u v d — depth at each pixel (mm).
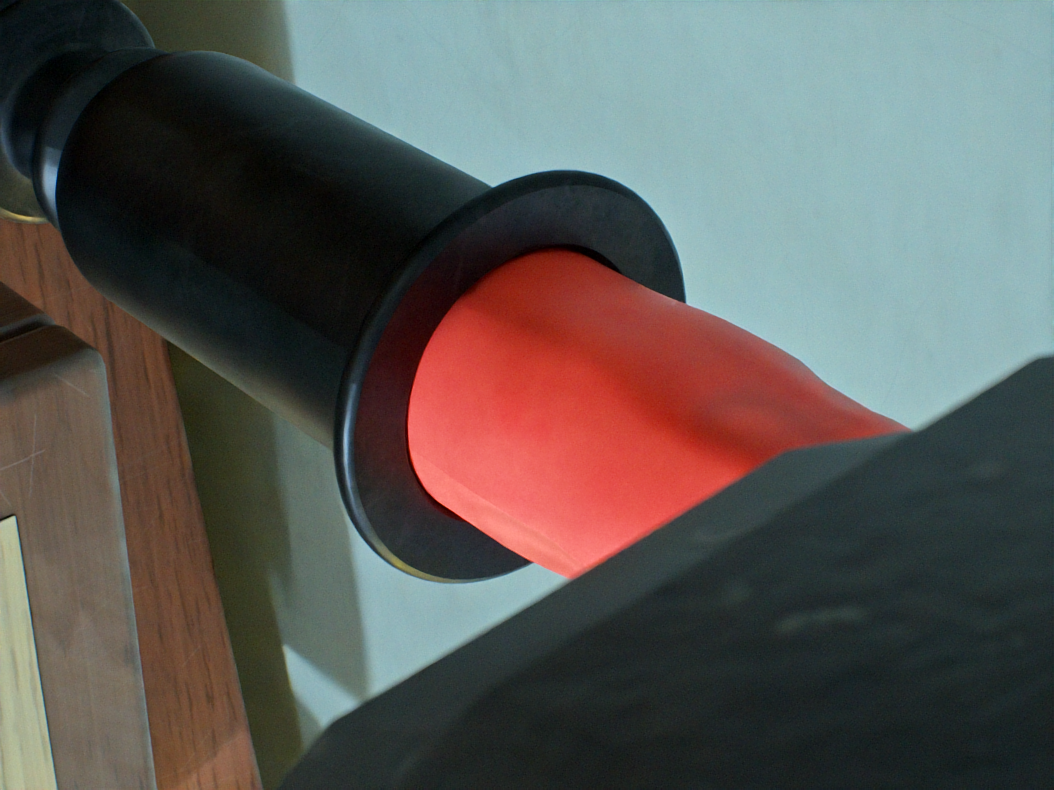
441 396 253
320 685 625
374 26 464
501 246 255
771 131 384
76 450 436
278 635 632
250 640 649
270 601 626
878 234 375
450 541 267
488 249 254
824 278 390
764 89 381
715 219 406
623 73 408
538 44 424
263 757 680
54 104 309
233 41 510
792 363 242
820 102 372
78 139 298
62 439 433
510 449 245
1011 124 342
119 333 541
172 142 287
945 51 346
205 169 282
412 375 254
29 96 320
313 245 267
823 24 364
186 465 569
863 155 370
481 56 439
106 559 450
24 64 322
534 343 247
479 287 255
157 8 531
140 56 313
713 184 402
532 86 431
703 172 403
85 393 432
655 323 245
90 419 435
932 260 368
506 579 520
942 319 372
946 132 353
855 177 373
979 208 355
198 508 577
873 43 357
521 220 255
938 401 381
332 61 482
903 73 355
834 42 363
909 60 352
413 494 261
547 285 253
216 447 610
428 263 249
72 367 429
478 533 270
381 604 574
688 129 401
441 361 253
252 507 609
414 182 270
